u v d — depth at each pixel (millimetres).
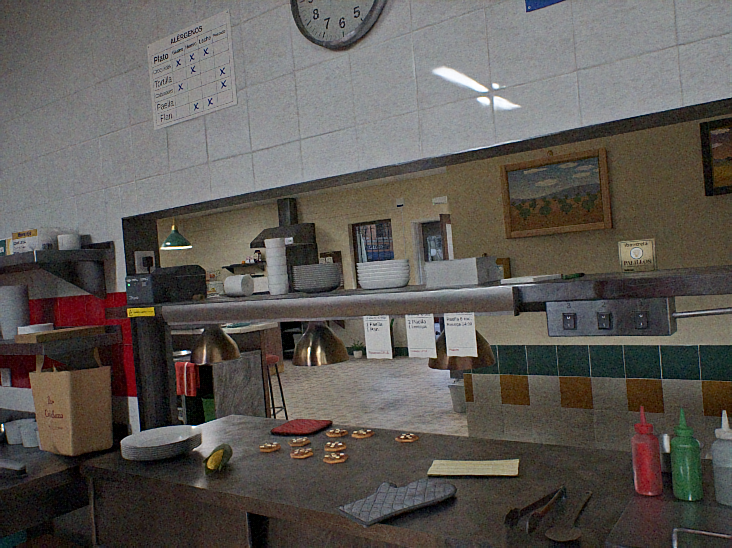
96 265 2379
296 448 2087
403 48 1598
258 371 5058
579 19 1345
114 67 2302
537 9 1396
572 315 1277
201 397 4912
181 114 2098
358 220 10662
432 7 1545
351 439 2141
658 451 1446
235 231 12392
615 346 2783
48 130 2585
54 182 2581
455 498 1527
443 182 9695
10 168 2783
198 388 4995
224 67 1968
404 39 1595
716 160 2505
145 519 1976
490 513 1419
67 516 2671
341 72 1715
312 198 11215
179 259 13147
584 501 1430
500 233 3067
